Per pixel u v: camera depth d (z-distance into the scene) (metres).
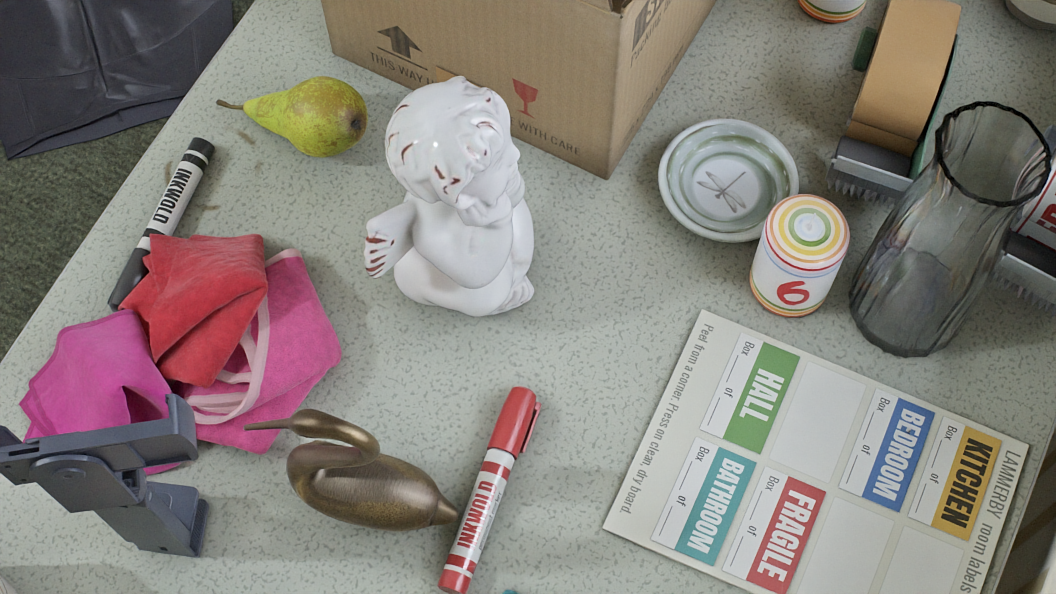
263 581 0.835
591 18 0.792
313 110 0.911
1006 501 0.850
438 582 0.825
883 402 0.878
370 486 0.809
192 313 0.850
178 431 0.636
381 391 0.888
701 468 0.860
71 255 1.781
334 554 0.843
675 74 0.989
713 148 0.951
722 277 0.921
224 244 0.912
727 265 0.925
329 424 0.730
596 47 0.816
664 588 0.833
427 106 0.746
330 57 0.997
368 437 0.739
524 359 0.897
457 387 0.889
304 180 0.954
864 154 0.925
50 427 0.864
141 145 1.851
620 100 0.870
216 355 0.848
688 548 0.839
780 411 0.877
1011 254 0.895
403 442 0.873
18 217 1.806
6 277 1.768
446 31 0.888
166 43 1.910
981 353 0.897
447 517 0.830
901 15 0.865
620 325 0.907
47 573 0.836
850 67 0.992
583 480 0.862
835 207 0.854
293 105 0.918
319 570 0.838
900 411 0.875
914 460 0.861
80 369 0.848
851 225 0.937
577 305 0.913
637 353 0.898
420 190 0.759
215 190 0.951
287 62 0.995
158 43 1.910
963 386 0.887
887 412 0.875
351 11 0.929
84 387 0.845
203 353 0.847
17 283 1.764
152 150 0.965
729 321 0.903
